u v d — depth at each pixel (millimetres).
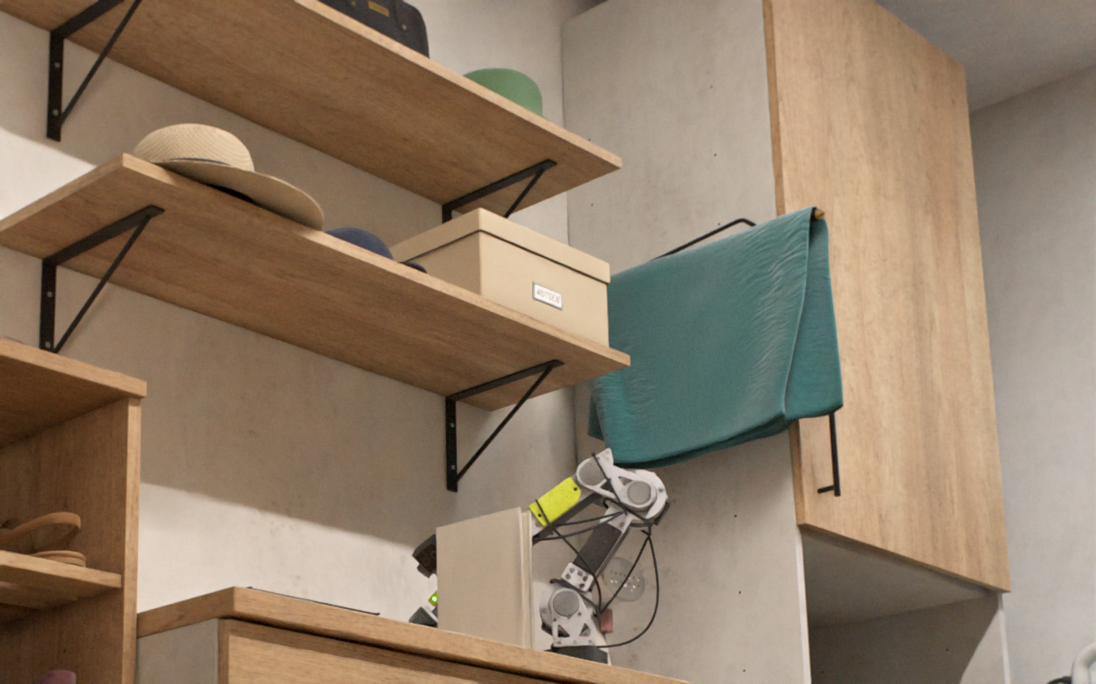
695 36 3275
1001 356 4033
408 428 3008
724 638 3029
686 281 3080
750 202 3133
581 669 2395
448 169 3034
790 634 2942
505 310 2758
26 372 2069
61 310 2542
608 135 3380
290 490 2794
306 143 2939
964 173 3600
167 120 2745
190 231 2451
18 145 2538
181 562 2617
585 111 3429
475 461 3114
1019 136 4088
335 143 2941
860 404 3150
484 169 3037
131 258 2530
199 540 2648
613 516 2722
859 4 3404
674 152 3266
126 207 2379
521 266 2855
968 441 3414
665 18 3330
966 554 3332
